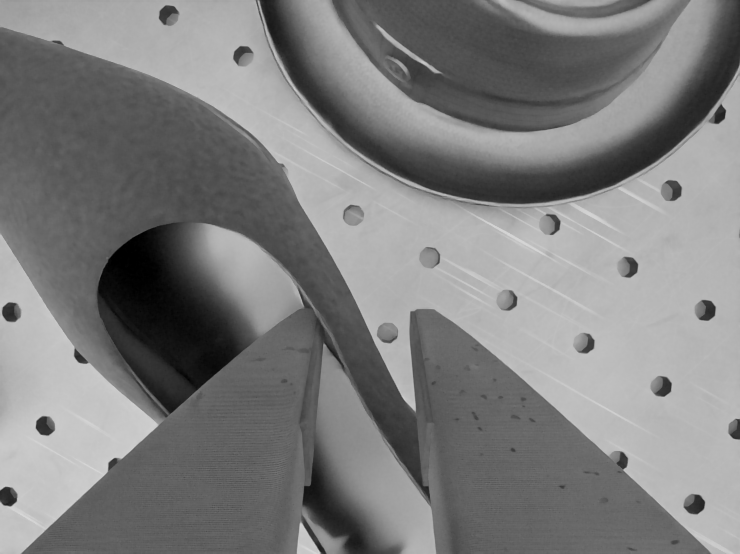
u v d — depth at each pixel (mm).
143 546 78
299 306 162
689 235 352
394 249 360
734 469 354
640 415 356
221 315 174
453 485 89
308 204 362
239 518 82
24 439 373
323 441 160
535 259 357
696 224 352
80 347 155
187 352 181
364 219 360
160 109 138
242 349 173
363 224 360
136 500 85
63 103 136
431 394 110
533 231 356
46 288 150
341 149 360
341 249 361
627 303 355
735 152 350
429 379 114
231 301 171
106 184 134
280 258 132
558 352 357
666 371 355
